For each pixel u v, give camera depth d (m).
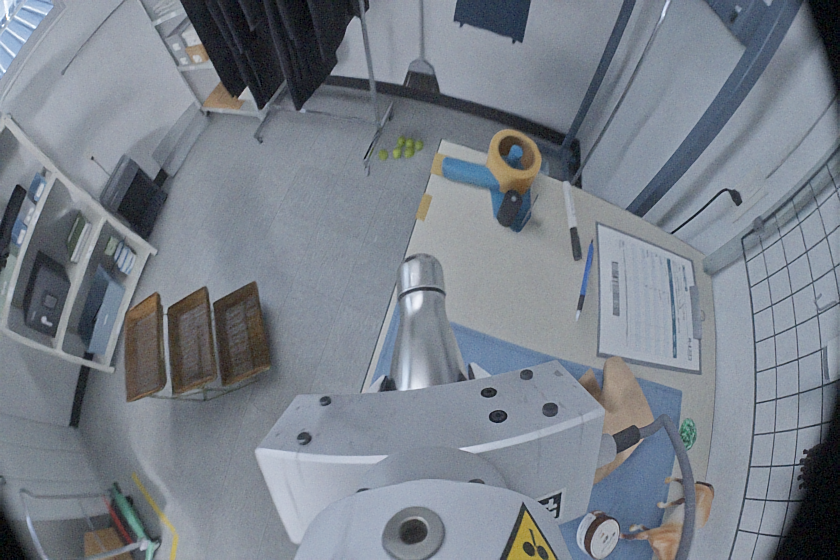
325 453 0.080
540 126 1.584
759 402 0.148
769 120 0.189
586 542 0.228
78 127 0.934
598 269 0.416
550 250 0.441
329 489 0.078
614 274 0.408
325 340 1.277
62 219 0.939
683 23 0.467
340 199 1.575
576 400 0.078
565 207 0.471
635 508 0.251
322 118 1.860
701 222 0.440
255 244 1.510
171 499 0.930
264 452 0.081
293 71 1.206
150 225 1.613
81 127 0.958
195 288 1.430
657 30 0.475
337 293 1.363
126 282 1.375
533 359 0.377
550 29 1.083
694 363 0.317
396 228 1.476
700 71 0.423
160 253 1.558
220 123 2.012
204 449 1.068
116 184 1.236
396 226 1.480
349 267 1.412
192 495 0.958
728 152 0.339
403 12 1.340
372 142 1.575
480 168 0.479
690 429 0.265
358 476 0.077
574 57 1.131
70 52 0.690
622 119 0.960
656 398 0.316
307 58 1.263
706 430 0.262
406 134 1.729
